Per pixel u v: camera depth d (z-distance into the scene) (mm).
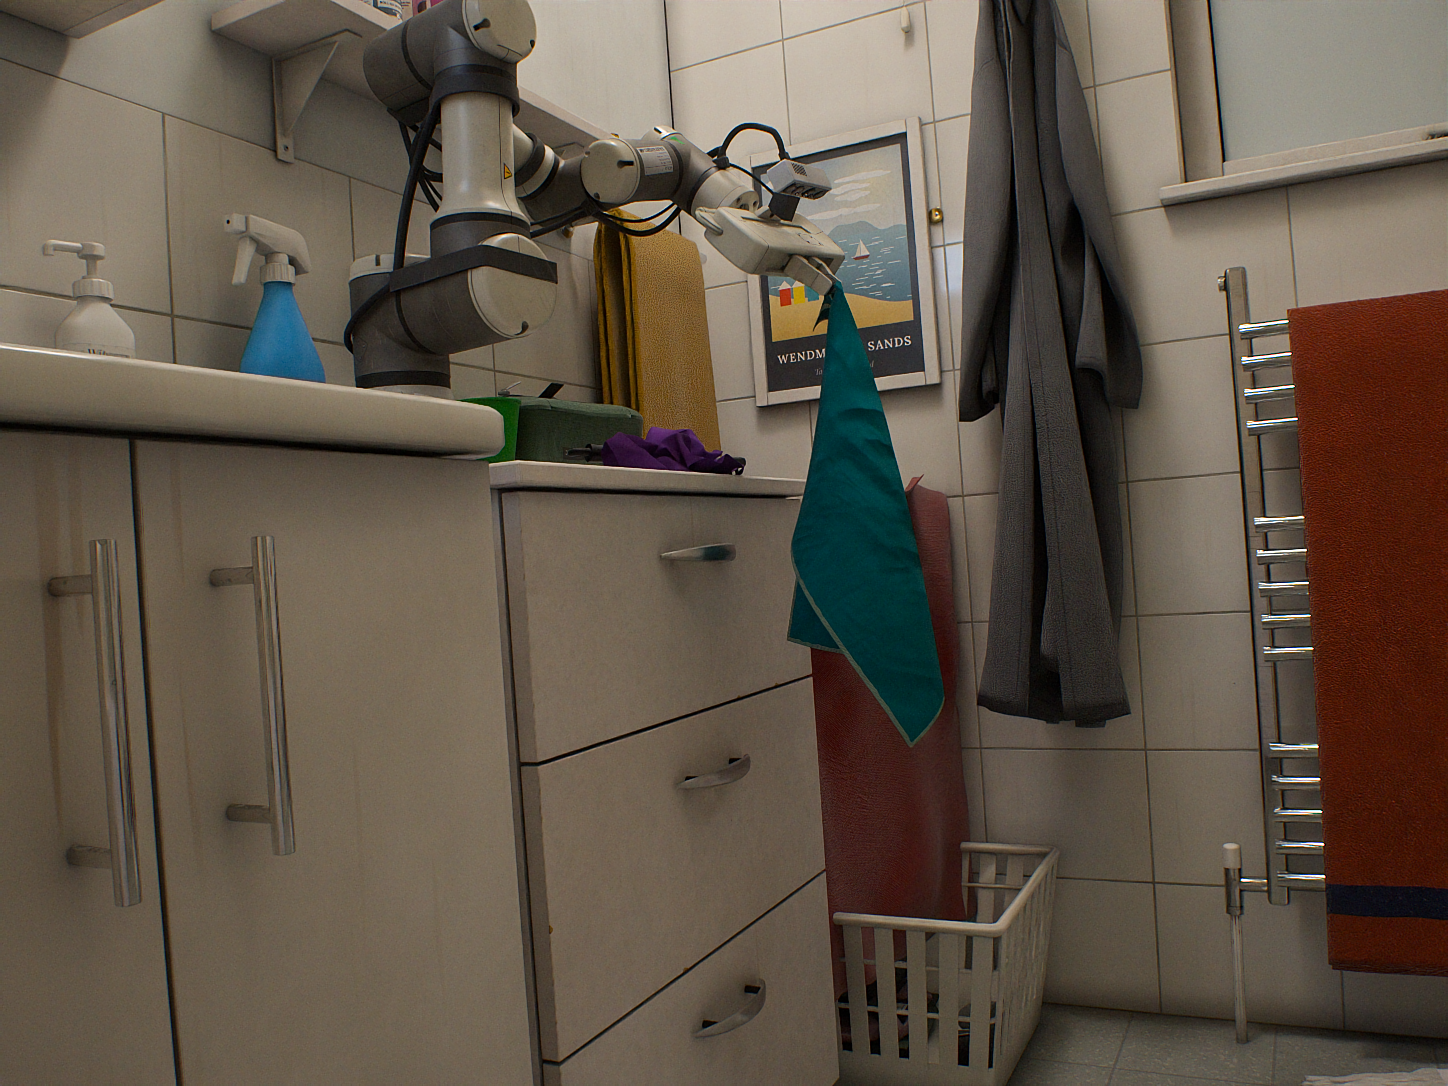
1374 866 1472
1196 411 1669
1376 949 1472
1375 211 1557
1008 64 1628
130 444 587
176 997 583
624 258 1707
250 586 645
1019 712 1601
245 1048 618
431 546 782
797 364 1940
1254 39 1728
